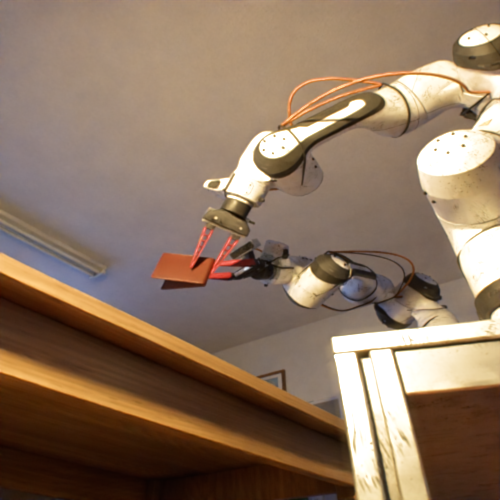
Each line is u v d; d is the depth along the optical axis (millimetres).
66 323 452
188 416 527
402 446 274
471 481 704
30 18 1659
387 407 293
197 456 861
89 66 1822
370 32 1720
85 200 2425
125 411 460
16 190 2364
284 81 1880
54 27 1690
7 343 395
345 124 821
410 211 2509
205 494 940
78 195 2395
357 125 835
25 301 419
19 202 2435
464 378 296
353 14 1665
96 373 454
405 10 1651
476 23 1686
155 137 2100
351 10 1653
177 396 527
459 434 492
